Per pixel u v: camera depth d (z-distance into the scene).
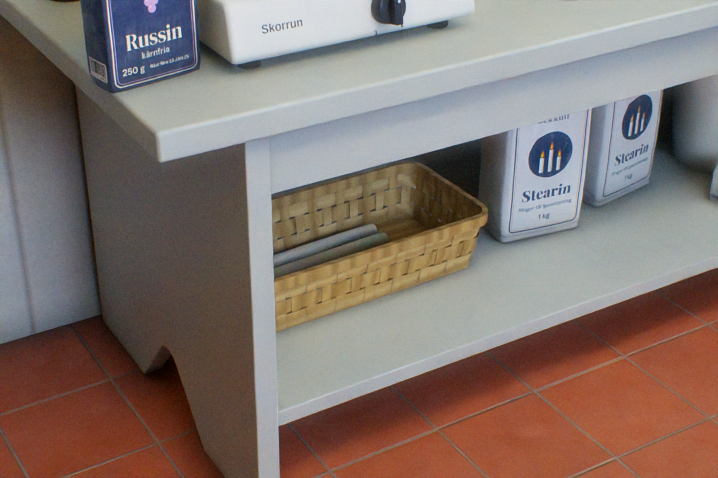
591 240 1.613
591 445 1.465
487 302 1.479
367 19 1.202
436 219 1.612
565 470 1.425
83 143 1.551
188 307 1.366
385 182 1.627
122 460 1.436
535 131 1.531
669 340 1.659
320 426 1.492
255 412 1.269
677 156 1.821
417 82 1.170
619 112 1.627
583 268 1.550
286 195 1.547
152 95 1.115
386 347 1.395
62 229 1.616
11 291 1.616
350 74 1.162
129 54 1.109
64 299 1.664
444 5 1.244
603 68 1.323
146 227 1.421
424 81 1.174
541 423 1.500
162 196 1.346
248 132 1.093
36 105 1.522
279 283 1.369
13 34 1.468
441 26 1.272
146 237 1.431
